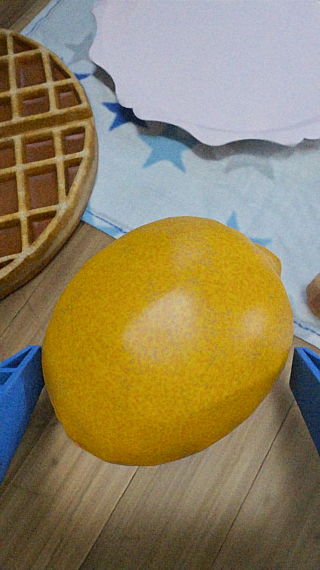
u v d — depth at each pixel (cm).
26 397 11.8
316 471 15.4
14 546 15.0
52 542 15.0
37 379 12.8
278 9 23.6
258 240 18.7
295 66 22.0
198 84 21.9
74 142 19.6
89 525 15.2
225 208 19.4
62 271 18.8
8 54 21.1
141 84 22.1
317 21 23.1
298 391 12.6
